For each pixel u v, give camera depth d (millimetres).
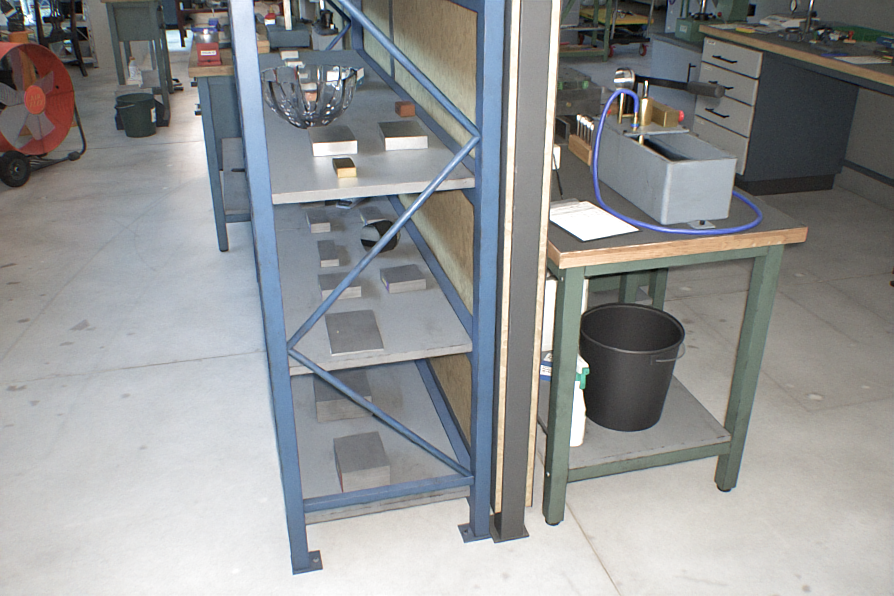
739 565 1991
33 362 2857
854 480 2283
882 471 2318
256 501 2202
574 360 1898
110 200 4400
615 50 8826
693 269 3593
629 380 2066
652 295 2877
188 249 3784
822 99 4301
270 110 2238
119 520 2130
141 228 4025
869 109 4343
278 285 1633
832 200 4432
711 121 4822
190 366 2838
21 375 2778
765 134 4303
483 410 1904
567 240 1784
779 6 4959
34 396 2660
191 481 2276
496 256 1735
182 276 3513
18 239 3895
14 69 4650
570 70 2669
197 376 2778
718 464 2230
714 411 2595
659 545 2055
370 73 2713
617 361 2046
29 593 1899
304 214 2639
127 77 7467
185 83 7208
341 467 2005
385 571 1974
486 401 1895
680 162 1805
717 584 1935
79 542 2054
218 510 2169
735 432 2142
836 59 3591
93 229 4013
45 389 2699
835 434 2482
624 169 2014
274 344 1688
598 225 1855
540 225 1701
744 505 2190
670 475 2306
